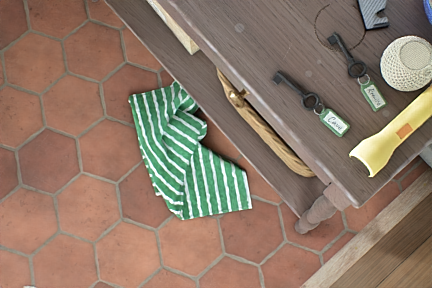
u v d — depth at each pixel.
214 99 1.568
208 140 1.749
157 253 1.684
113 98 1.776
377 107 0.935
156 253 1.684
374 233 1.690
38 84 1.786
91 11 1.832
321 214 1.259
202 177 1.717
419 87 0.906
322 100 0.941
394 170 0.918
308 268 1.674
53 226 1.701
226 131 1.551
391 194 1.715
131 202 1.714
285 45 0.960
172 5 0.977
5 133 1.756
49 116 1.766
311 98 0.942
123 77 1.789
